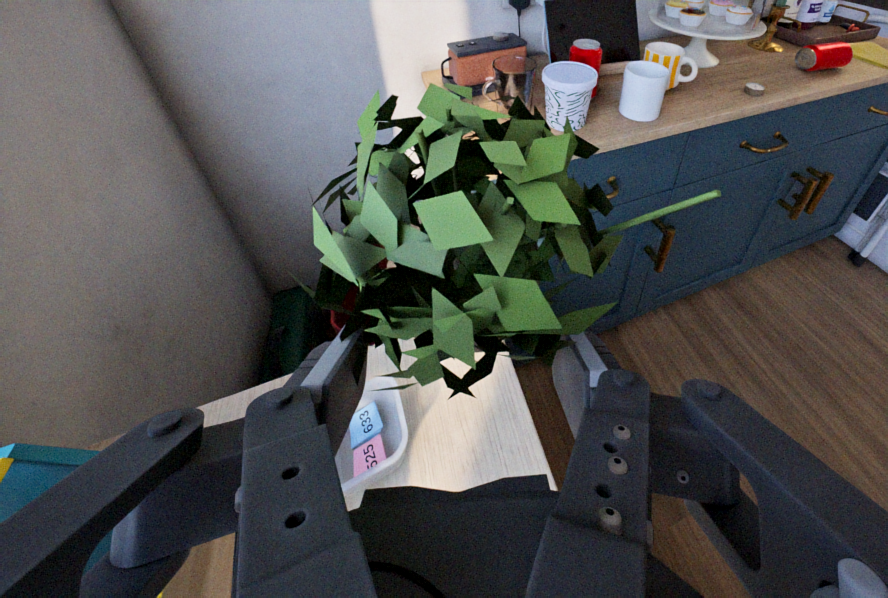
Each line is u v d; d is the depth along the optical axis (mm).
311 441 65
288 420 77
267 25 771
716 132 812
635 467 60
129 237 600
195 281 754
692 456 83
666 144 768
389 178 108
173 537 69
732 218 1059
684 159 818
